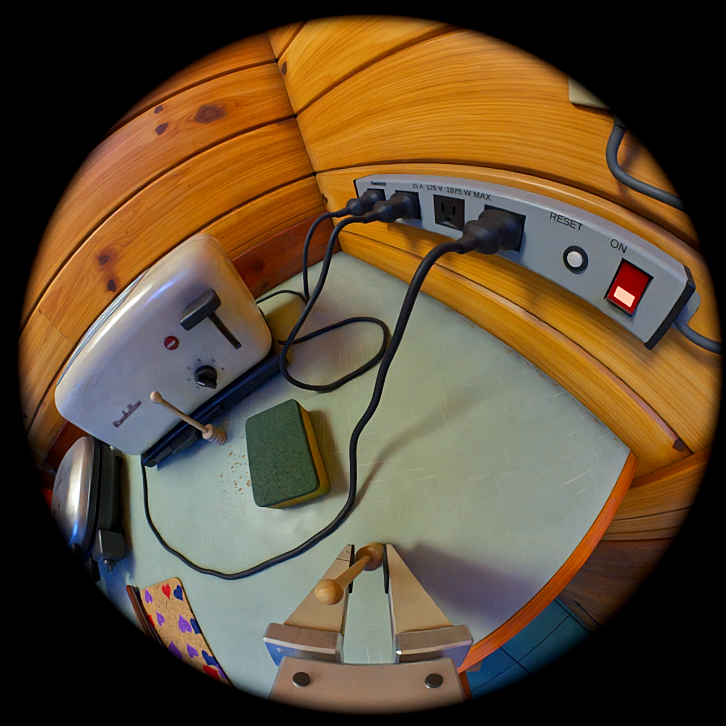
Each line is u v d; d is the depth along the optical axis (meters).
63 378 0.101
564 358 0.177
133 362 0.147
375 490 0.180
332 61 0.114
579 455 0.148
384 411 0.225
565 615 0.360
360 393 0.244
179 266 0.142
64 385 0.100
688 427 0.064
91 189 0.114
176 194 0.228
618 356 0.120
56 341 0.175
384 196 0.207
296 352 0.303
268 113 0.217
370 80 0.120
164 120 0.127
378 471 0.190
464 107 0.097
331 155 0.267
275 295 0.418
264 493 0.163
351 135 0.207
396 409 0.224
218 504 0.190
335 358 0.281
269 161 0.284
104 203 0.146
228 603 0.120
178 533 0.169
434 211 0.172
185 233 0.280
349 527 0.164
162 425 0.201
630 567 0.113
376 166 0.226
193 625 0.093
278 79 0.173
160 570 0.135
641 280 0.065
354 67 0.112
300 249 0.420
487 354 0.238
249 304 0.217
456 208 0.150
